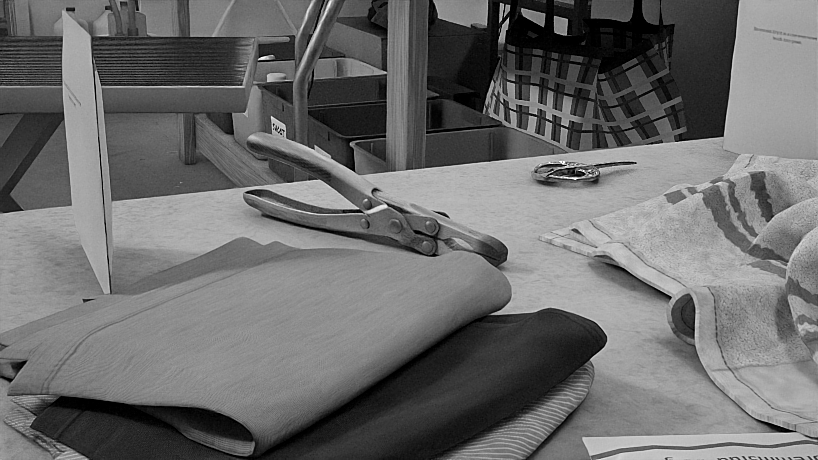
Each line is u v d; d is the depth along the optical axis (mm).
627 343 454
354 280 426
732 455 341
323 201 638
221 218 604
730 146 769
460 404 345
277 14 5449
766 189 547
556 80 2254
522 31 2613
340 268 439
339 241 571
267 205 598
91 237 483
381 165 2119
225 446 328
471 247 566
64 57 503
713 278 507
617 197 657
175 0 3337
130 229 583
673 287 497
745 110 748
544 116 2304
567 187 676
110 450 338
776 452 346
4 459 359
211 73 1583
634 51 2315
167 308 404
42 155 3574
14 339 428
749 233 544
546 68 2290
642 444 357
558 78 2247
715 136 2659
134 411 355
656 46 2389
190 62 1670
